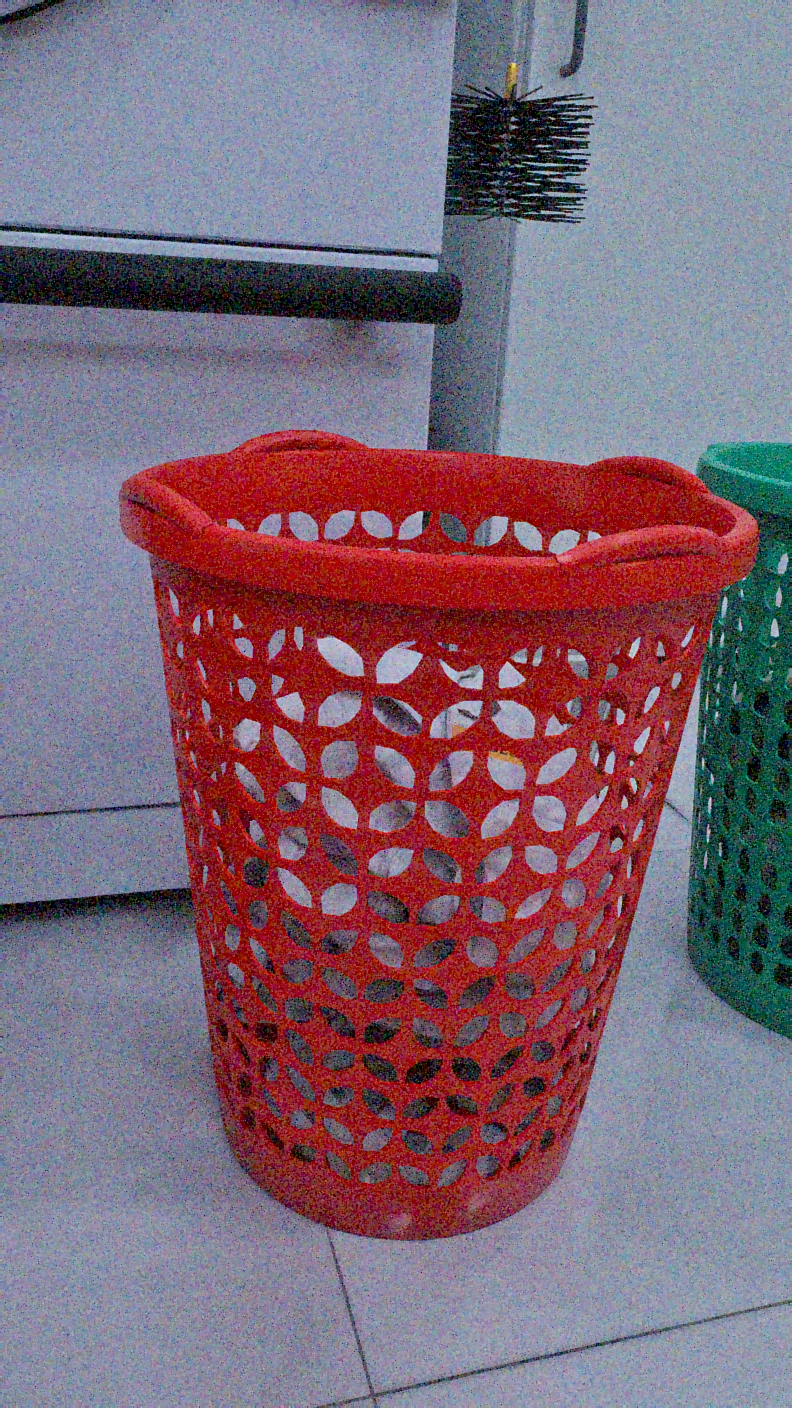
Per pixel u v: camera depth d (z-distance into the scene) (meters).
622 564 0.549
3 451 0.933
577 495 0.864
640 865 0.714
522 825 0.618
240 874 0.676
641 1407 0.656
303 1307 0.708
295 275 0.884
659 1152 0.856
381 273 0.907
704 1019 1.020
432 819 0.703
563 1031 0.719
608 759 1.595
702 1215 0.798
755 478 0.858
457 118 1.102
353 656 0.715
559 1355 0.686
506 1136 0.739
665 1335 0.703
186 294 0.865
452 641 0.560
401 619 0.556
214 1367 0.666
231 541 0.560
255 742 0.766
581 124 1.103
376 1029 0.875
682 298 1.720
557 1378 0.671
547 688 0.581
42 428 0.934
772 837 1.017
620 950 0.748
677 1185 0.824
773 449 1.086
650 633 0.599
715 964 1.047
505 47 1.615
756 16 1.598
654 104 1.603
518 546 0.899
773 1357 0.692
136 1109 0.870
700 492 0.767
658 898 1.225
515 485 0.889
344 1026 0.807
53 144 0.862
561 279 1.658
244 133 0.896
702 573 0.583
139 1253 0.741
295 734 0.604
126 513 0.639
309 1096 0.764
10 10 0.803
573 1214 0.793
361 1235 0.764
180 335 0.938
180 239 1.882
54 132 0.860
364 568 0.533
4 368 0.910
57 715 1.027
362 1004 0.670
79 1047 0.937
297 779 0.616
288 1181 0.767
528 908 0.673
